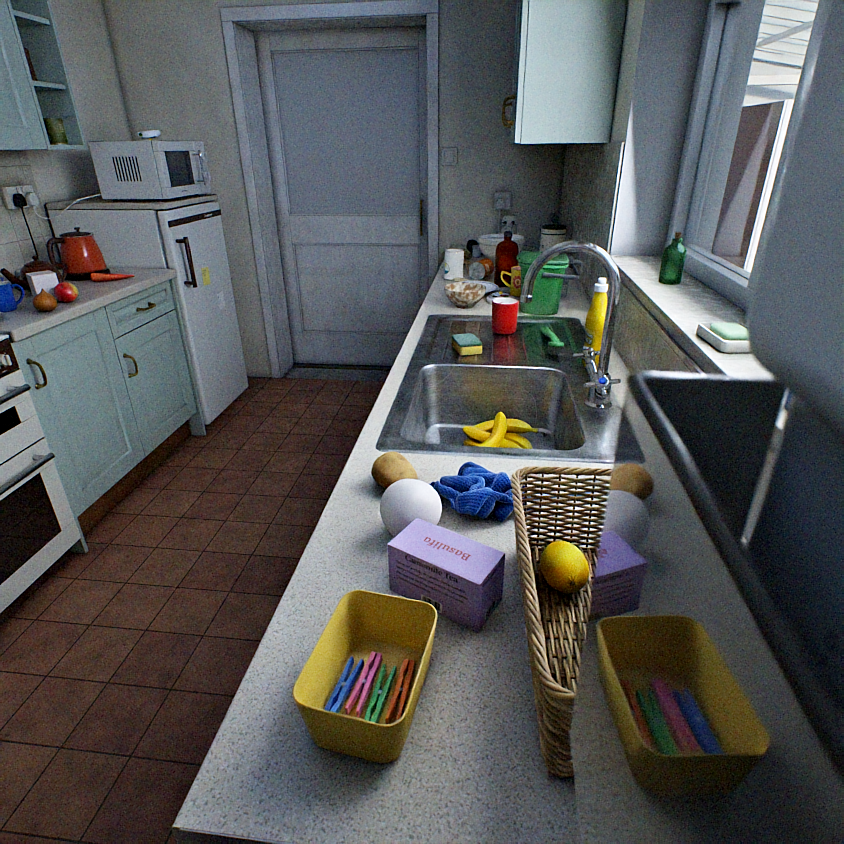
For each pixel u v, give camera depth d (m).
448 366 1.449
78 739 1.488
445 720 0.553
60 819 1.310
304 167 3.466
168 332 2.696
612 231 1.724
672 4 1.447
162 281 2.557
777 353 0.126
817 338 0.109
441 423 1.511
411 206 3.491
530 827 0.465
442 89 2.933
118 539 2.249
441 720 0.553
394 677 0.592
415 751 0.525
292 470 2.716
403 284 3.714
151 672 1.676
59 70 2.318
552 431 1.454
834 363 0.103
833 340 0.104
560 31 1.704
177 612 1.892
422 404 1.416
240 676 1.660
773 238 0.128
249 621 1.852
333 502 0.894
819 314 0.108
